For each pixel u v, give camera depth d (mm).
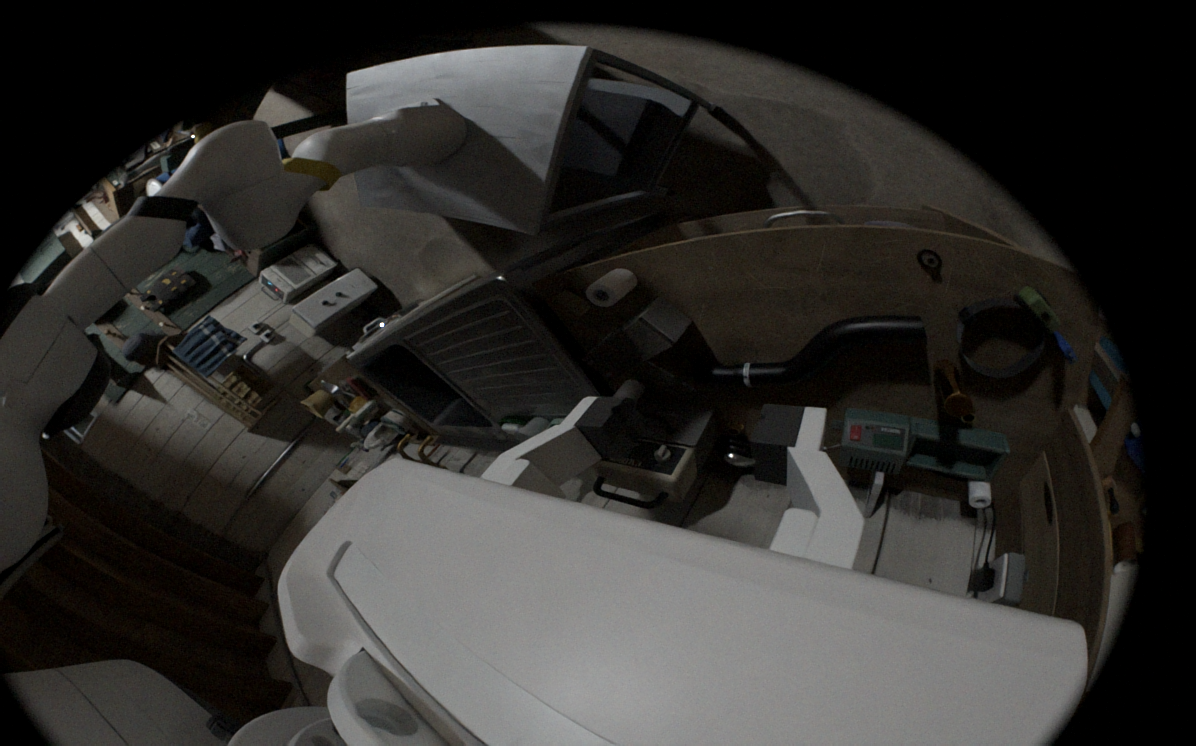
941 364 222
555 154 254
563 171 578
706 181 557
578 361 637
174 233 103
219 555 1788
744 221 550
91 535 703
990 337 142
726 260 297
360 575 87
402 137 179
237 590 1628
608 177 562
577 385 718
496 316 592
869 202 326
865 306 245
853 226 157
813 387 415
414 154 235
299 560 96
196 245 891
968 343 176
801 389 433
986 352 162
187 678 619
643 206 760
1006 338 121
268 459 1957
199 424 1536
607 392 720
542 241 1096
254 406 1692
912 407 320
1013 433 198
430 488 92
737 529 627
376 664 59
